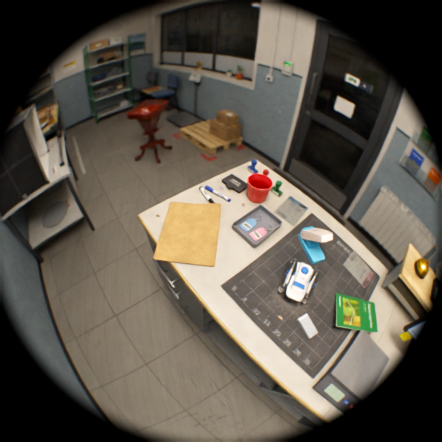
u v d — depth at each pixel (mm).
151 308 1452
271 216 856
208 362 1219
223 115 2568
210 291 654
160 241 758
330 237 662
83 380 953
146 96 4364
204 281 675
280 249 765
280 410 947
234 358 1153
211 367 1195
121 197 2169
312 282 638
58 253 1647
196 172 2488
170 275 977
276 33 1469
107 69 3155
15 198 1027
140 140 2981
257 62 1949
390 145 1302
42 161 1425
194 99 3188
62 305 1331
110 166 2536
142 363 1161
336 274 699
